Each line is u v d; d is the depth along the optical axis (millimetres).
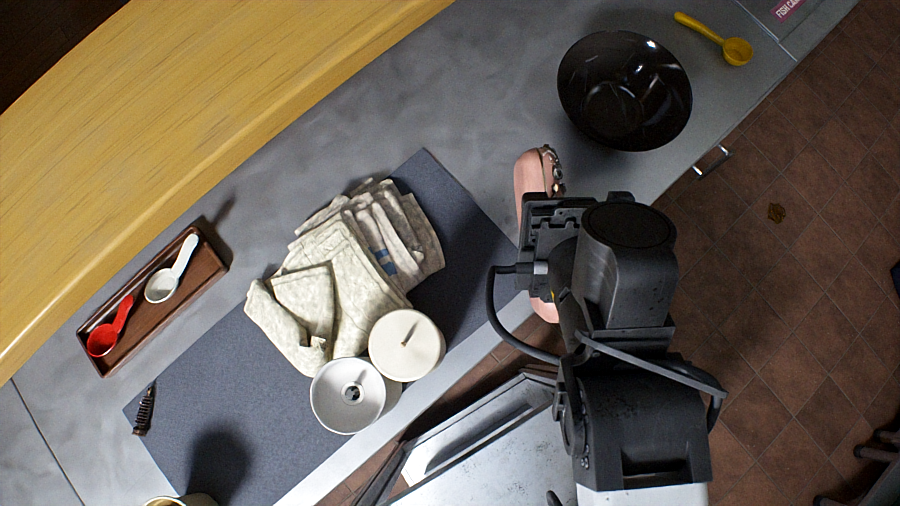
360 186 684
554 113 711
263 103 424
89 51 441
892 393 1431
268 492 607
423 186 687
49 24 1759
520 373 1339
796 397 1437
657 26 742
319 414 490
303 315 610
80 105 428
